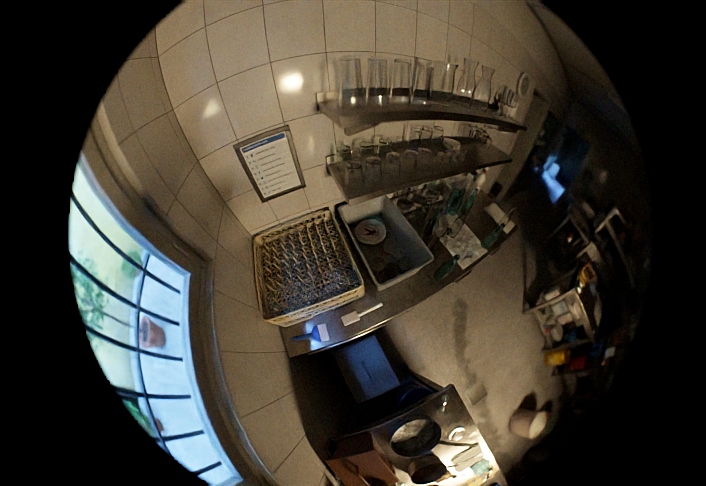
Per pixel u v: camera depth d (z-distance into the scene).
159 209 0.232
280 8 0.161
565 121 1.454
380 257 0.934
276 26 0.219
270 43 0.266
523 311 1.386
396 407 0.879
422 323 1.500
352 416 0.883
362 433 0.424
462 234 1.085
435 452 0.297
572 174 3.321
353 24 0.298
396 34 0.361
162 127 0.204
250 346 0.441
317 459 0.233
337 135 0.679
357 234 1.060
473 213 1.206
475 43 0.392
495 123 0.564
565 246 1.549
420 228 1.123
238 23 0.141
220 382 0.226
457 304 1.584
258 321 0.589
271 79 0.379
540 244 1.952
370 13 0.265
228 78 0.293
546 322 1.073
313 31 0.286
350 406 0.856
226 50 0.205
